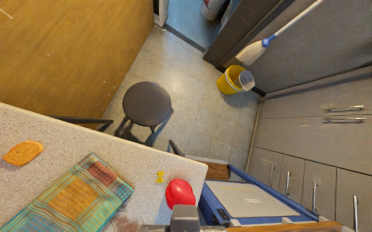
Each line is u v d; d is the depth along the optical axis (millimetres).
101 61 617
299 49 797
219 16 1426
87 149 271
